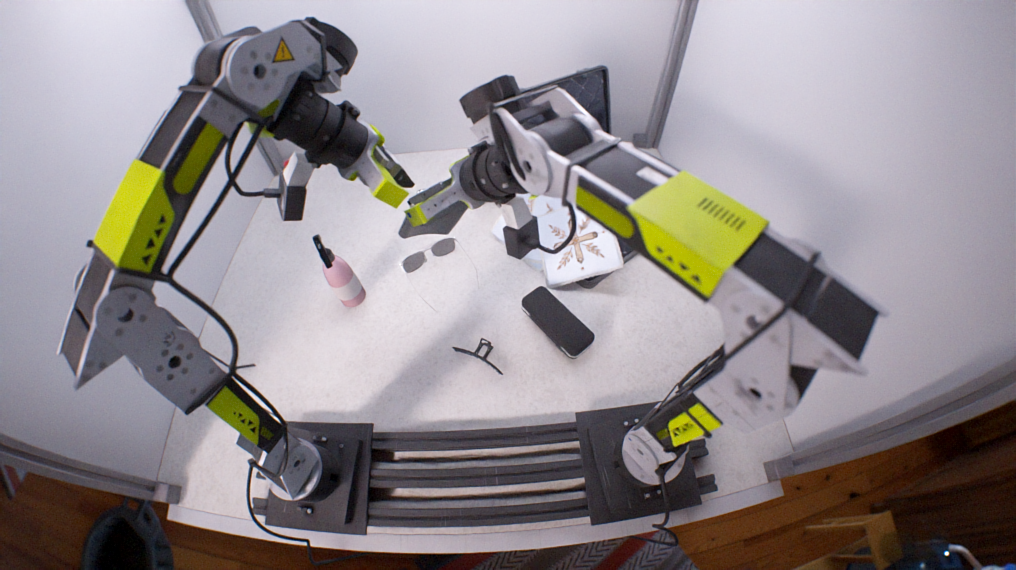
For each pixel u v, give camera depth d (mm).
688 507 482
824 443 440
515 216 412
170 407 576
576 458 570
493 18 791
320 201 967
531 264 818
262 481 524
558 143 280
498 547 486
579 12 790
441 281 795
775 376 189
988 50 187
